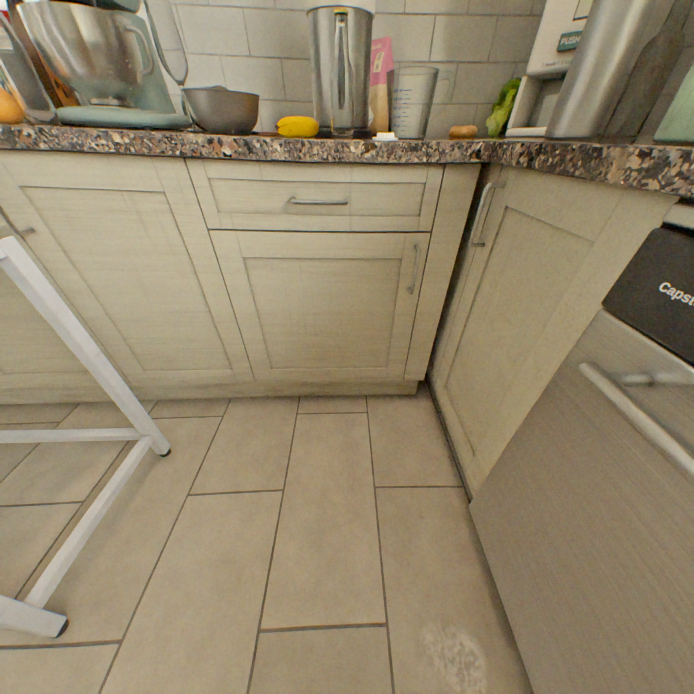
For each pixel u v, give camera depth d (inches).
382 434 41.43
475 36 36.22
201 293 32.34
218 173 24.87
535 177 20.11
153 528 31.90
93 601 27.32
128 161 24.29
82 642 25.26
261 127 40.88
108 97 26.70
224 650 24.81
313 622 26.08
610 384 11.79
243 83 38.12
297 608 26.77
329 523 32.14
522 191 21.46
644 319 12.41
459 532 31.75
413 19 35.16
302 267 30.64
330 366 40.30
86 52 23.81
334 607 26.84
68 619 26.39
